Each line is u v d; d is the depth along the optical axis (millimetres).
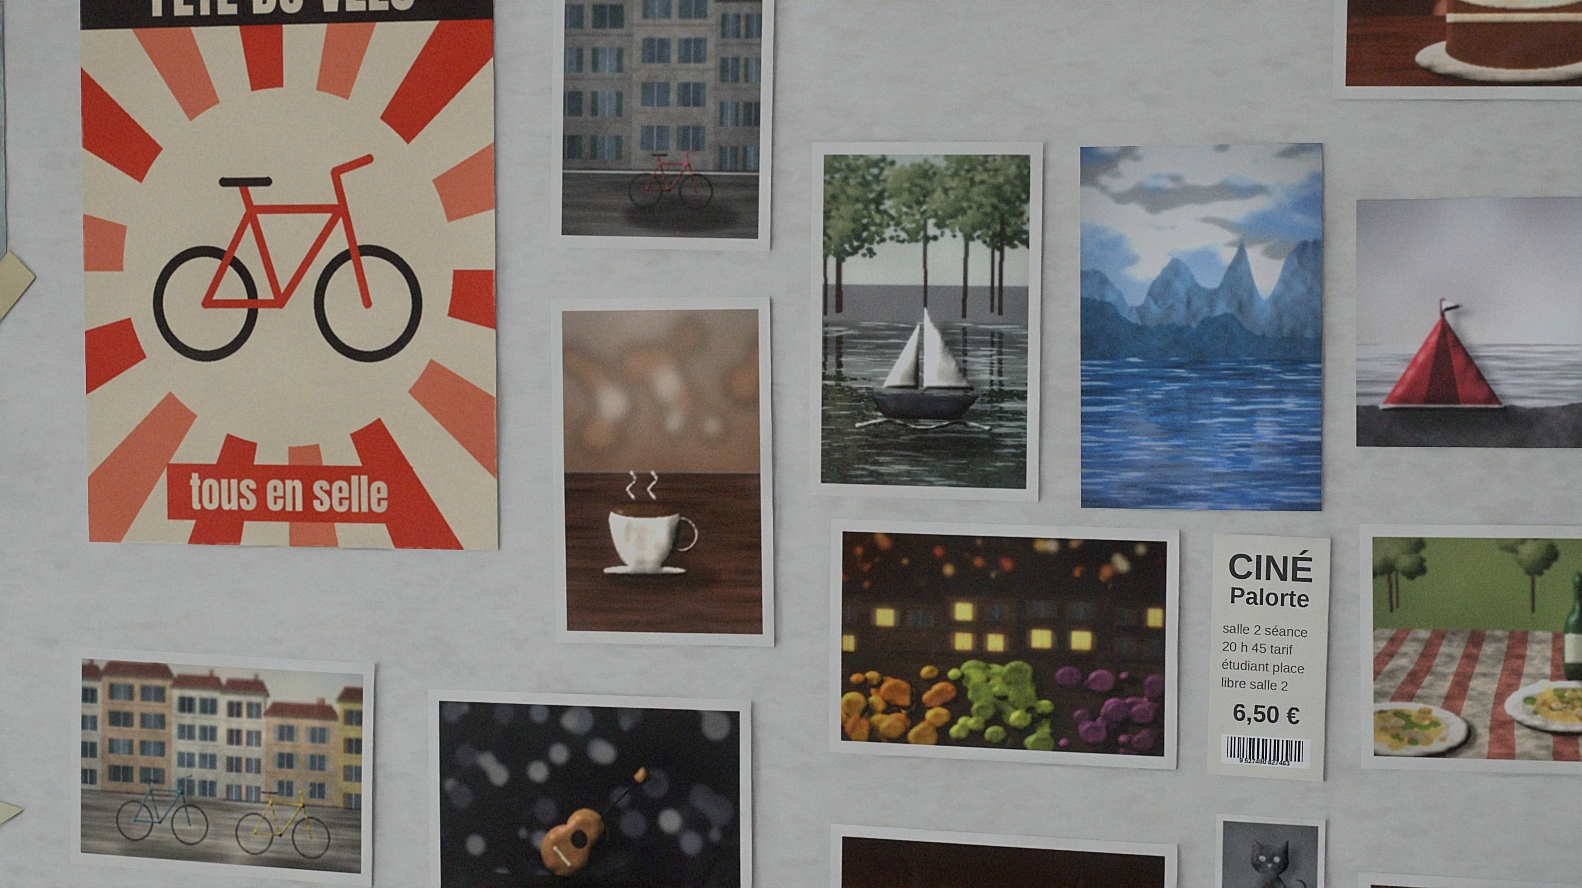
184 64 1537
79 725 1570
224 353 1539
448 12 1500
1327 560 1400
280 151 1526
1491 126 1373
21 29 1562
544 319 1495
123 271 1551
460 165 1502
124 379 1554
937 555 1447
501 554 1506
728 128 1465
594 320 1487
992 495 1439
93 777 1569
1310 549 1402
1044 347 1431
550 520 1499
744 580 1473
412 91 1506
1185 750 1422
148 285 1548
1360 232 1389
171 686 1555
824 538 1463
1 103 1566
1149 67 1412
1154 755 1425
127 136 1547
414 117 1507
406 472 1516
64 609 1570
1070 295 1427
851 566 1459
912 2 1440
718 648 1479
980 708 1445
